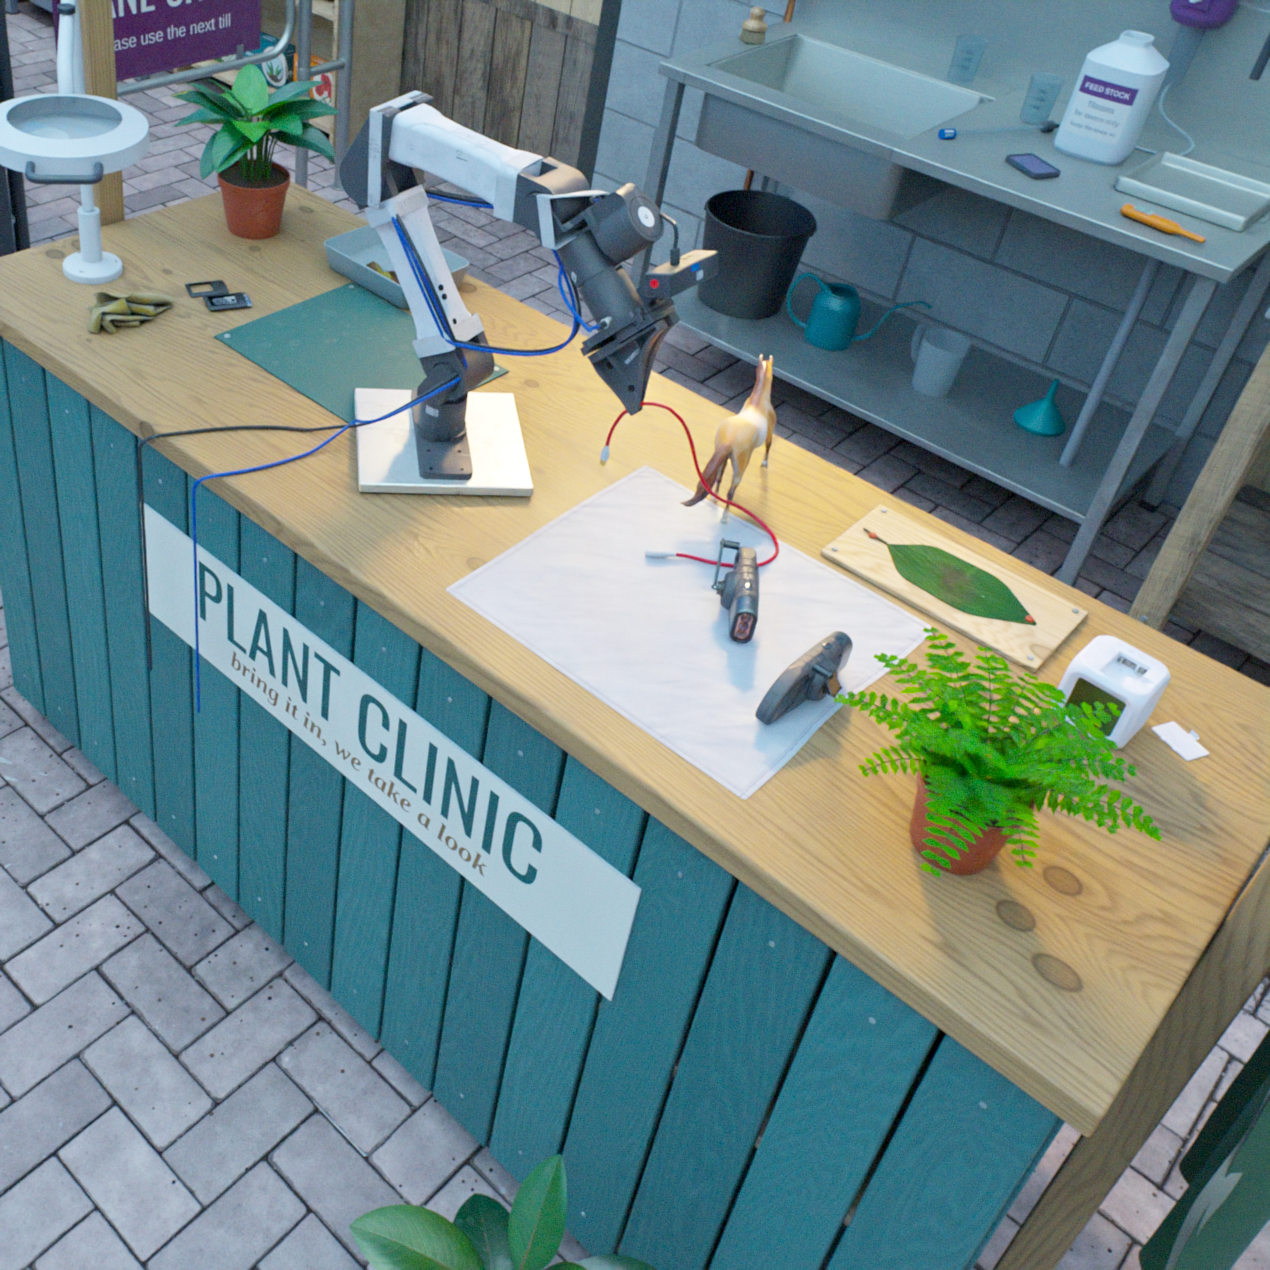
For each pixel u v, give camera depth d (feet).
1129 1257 6.540
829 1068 4.524
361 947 6.555
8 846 7.820
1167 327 11.126
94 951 7.326
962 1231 4.379
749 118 10.933
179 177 15.188
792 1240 5.024
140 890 7.656
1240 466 8.840
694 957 4.799
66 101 5.234
